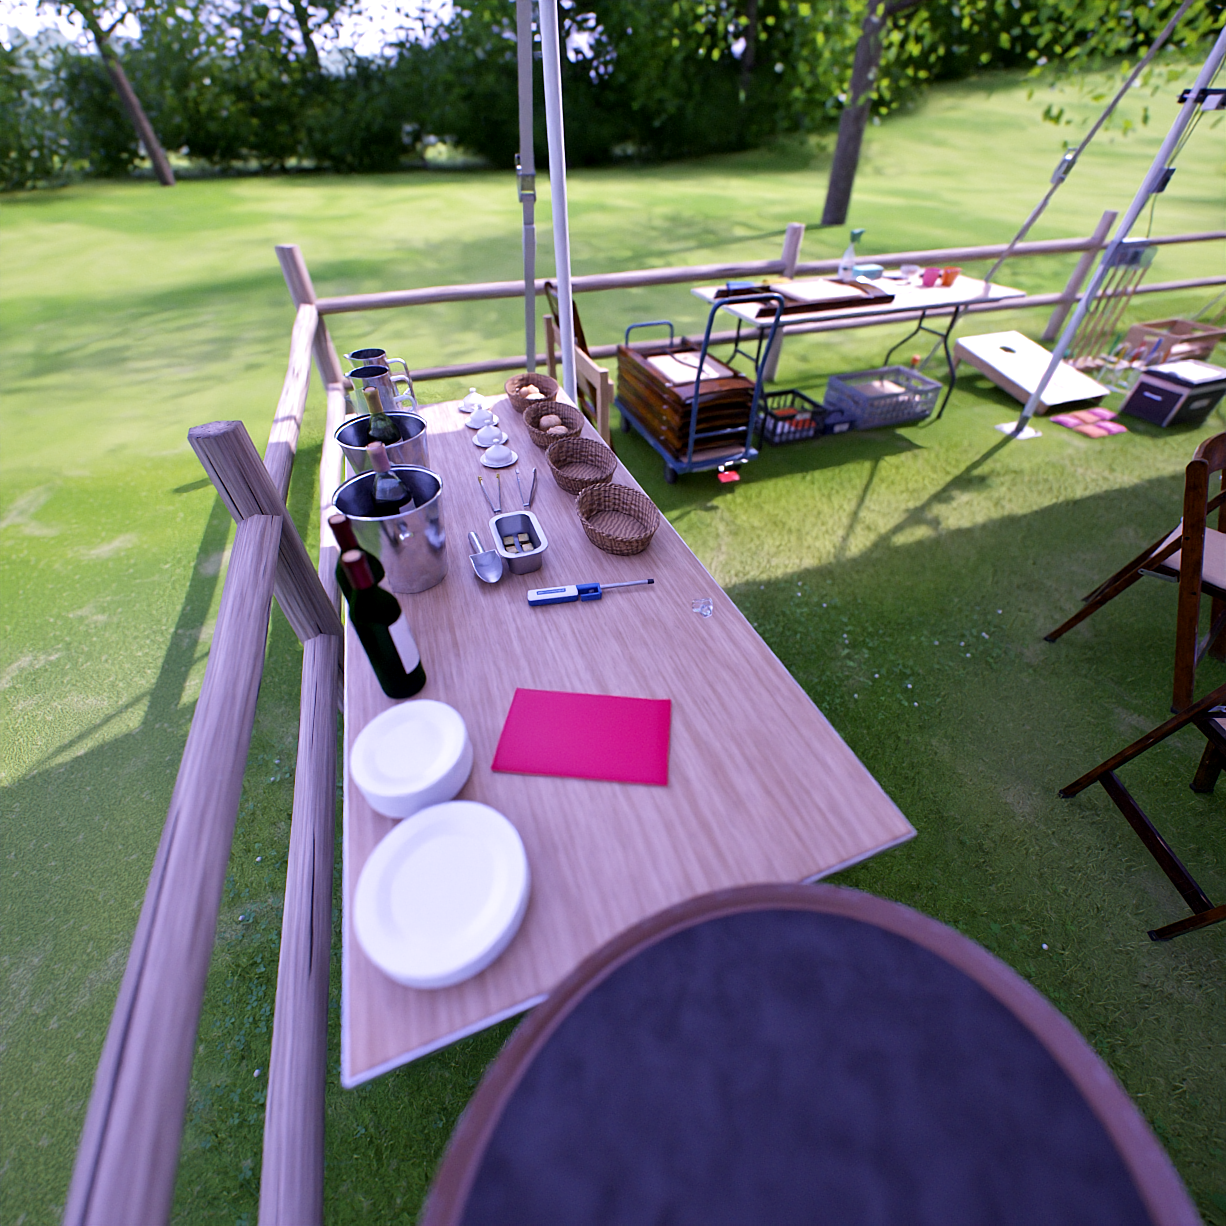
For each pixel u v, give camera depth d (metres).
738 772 0.827
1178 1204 0.460
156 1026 0.587
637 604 1.113
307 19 18.744
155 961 0.623
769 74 24.584
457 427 1.748
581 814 0.776
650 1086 0.524
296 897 1.046
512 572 1.180
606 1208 0.465
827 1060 0.539
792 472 3.093
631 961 0.602
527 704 0.910
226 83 16.537
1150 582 2.366
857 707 1.855
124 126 16.981
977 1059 0.540
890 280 3.393
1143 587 2.314
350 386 3.181
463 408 1.846
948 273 3.245
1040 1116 0.509
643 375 2.952
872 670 1.952
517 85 19.733
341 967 1.280
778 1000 0.576
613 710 0.901
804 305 2.777
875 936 0.621
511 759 0.832
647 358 3.086
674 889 0.701
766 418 3.147
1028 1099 0.518
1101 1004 1.232
